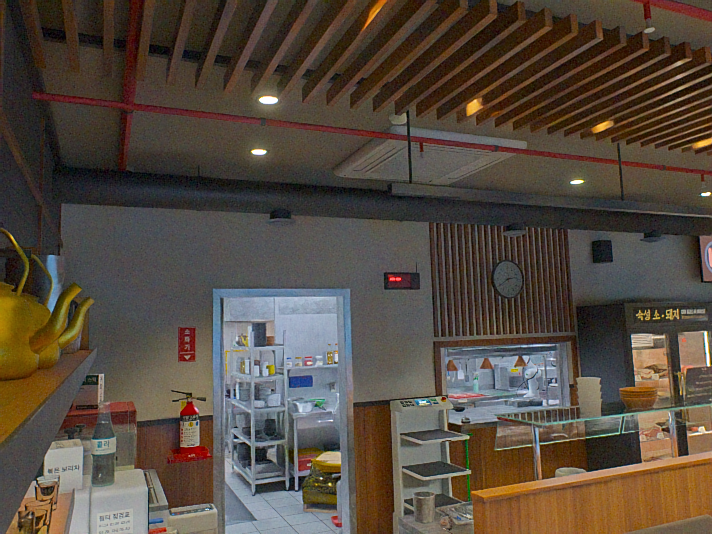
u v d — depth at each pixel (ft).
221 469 14.318
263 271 15.105
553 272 18.940
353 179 14.094
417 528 8.835
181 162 12.262
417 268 16.938
